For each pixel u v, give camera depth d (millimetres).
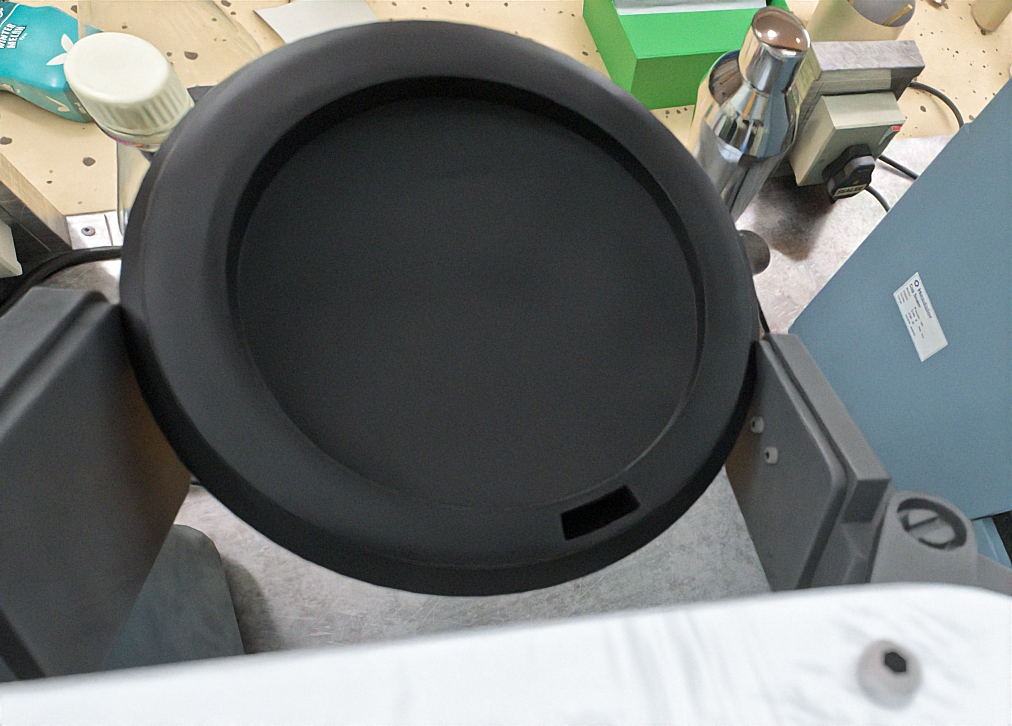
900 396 509
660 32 637
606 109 93
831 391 97
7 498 59
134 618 323
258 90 77
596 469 96
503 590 91
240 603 442
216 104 75
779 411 99
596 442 96
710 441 95
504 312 92
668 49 635
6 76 460
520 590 92
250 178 76
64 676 66
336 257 85
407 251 88
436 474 87
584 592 521
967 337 429
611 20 638
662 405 100
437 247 90
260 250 82
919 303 460
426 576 87
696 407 95
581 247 97
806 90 591
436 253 90
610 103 93
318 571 462
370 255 86
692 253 98
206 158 74
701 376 95
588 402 96
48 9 481
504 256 93
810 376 99
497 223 93
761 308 656
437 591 88
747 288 99
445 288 90
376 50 82
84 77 233
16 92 470
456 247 91
